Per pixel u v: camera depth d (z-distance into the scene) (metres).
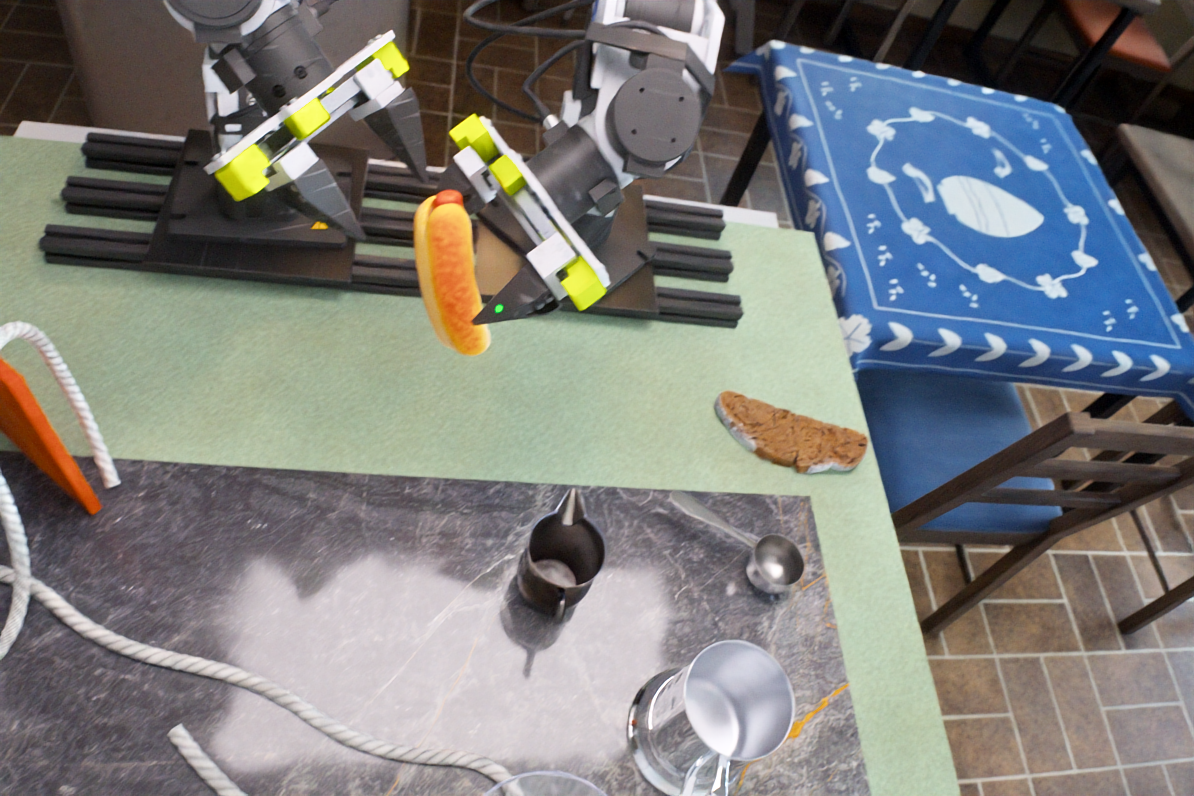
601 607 0.745
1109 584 2.044
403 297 0.885
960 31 3.422
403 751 0.628
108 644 0.618
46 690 0.596
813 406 0.939
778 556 0.809
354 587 0.701
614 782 0.663
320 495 0.739
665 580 0.775
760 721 0.652
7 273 0.783
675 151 0.504
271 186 0.523
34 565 0.643
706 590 0.779
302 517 0.723
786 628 0.777
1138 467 1.209
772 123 1.604
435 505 0.761
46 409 0.718
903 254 1.369
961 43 3.473
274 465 0.745
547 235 0.562
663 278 0.993
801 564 0.783
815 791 0.697
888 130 1.572
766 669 0.634
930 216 1.449
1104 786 1.728
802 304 1.027
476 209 0.620
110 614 0.638
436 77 2.501
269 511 0.719
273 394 0.784
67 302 0.783
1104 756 1.769
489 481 0.788
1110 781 1.738
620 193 0.575
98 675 0.612
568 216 0.576
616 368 0.901
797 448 0.882
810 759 0.712
